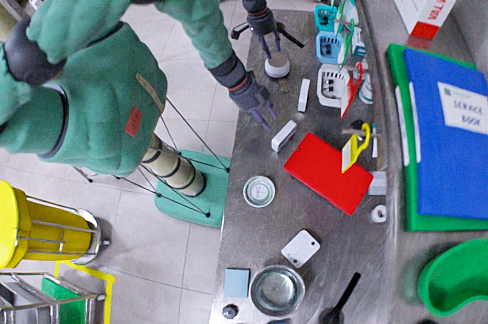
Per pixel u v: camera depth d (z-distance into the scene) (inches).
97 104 17.84
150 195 67.37
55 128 15.75
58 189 71.41
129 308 57.64
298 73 35.68
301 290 24.92
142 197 67.42
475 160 9.88
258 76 36.16
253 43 38.42
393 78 13.12
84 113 17.28
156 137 36.68
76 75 18.27
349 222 28.45
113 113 19.18
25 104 13.34
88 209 67.97
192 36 15.45
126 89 20.00
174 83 78.62
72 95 16.80
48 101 14.95
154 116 25.42
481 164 9.76
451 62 11.87
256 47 38.07
